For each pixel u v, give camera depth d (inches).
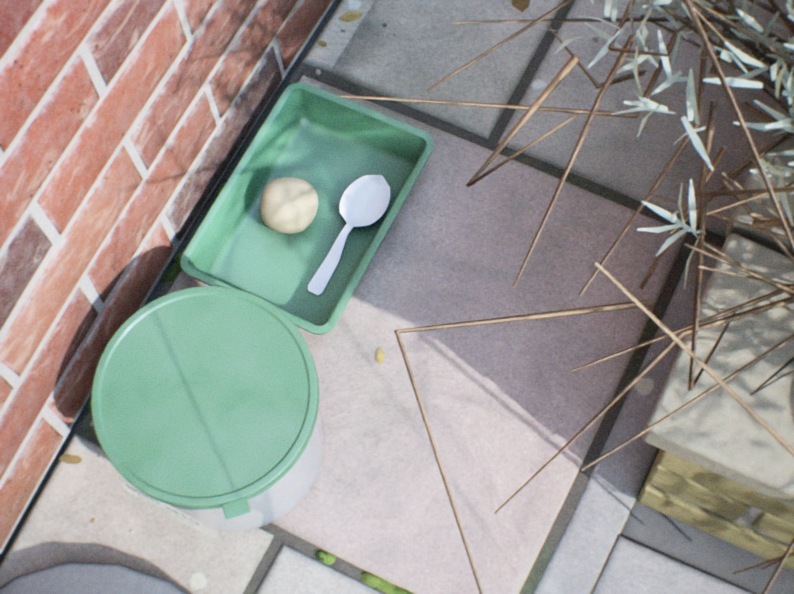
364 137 52.01
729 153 51.55
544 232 50.61
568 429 47.35
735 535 43.48
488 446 47.27
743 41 33.20
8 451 43.61
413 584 45.34
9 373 41.65
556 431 47.35
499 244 50.51
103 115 40.35
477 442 47.35
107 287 46.11
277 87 53.72
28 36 34.29
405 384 48.41
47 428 45.87
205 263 49.87
